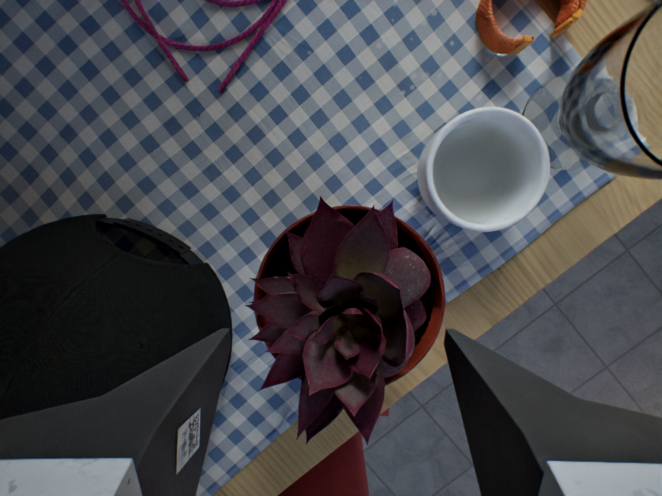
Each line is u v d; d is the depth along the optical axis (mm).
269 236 320
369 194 315
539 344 1263
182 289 275
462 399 113
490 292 325
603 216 317
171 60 298
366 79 304
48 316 221
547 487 69
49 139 312
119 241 321
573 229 318
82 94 307
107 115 309
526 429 78
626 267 1231
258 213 317
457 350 118
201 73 305
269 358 332
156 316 250
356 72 304
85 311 227
